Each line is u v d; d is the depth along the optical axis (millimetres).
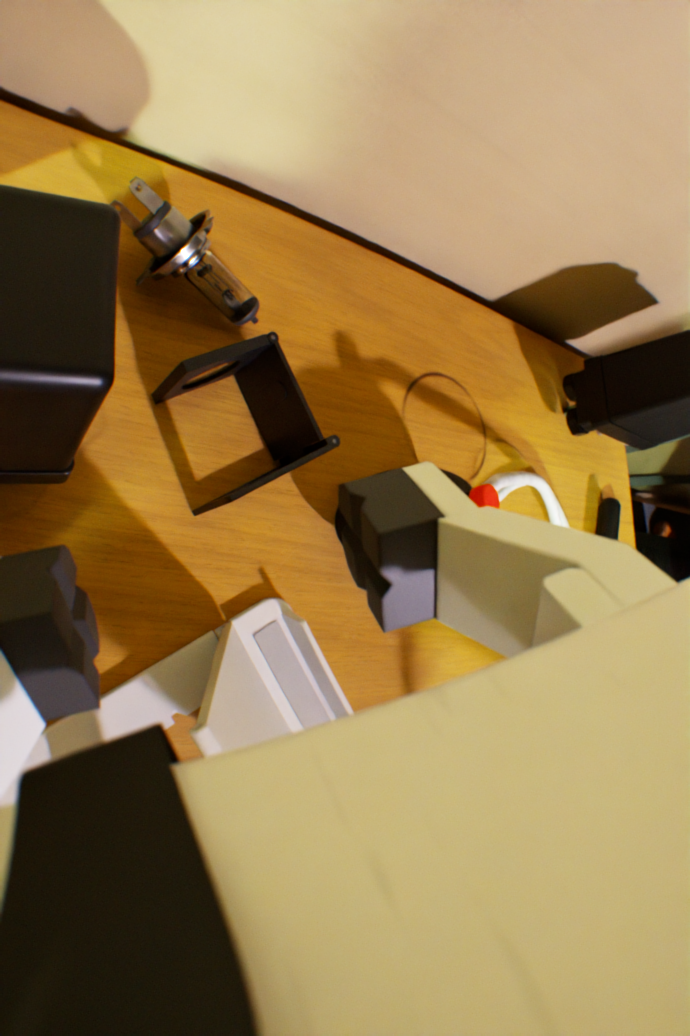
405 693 292
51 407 111
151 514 228
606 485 480
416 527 73
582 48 224
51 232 105
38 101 233
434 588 79
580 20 209
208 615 234
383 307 349
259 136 279
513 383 421
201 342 261
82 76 223
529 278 419
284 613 252
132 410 232
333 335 317
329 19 211
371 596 81
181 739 210
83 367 106
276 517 268
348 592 284
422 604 80
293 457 261
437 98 259
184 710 210
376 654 286
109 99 240
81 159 234
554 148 290
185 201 270
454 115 270
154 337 245
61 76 221
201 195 278
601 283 422
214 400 260
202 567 237
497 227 361
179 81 236
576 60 231
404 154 298
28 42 203
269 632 246
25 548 189
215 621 235
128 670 204
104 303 112
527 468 408
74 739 178
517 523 71
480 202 337
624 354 400
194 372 215
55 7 190
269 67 235
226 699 165
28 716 58
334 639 272
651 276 409
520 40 222
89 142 238
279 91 250
